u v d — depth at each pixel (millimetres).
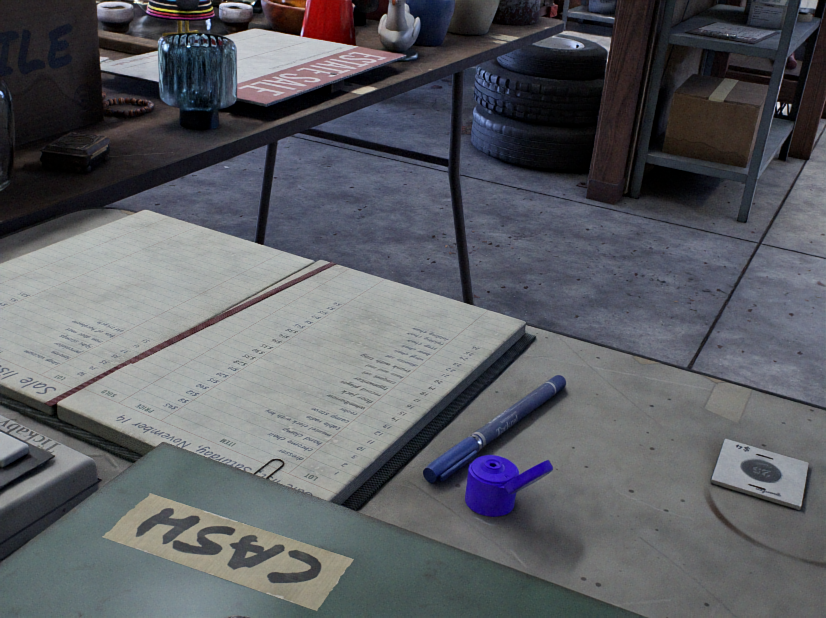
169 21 1744
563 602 353
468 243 2903
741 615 486
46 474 495
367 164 3514
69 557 354
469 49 1736
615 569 510
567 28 6467
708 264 2898
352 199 3170
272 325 694
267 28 1757
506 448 603
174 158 1061
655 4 3123
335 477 538
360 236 2887
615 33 3120
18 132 1053
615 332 2441
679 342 2418
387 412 602
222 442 559
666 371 709
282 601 342
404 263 2731
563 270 2773
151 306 713
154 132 1141
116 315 696
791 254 3025
